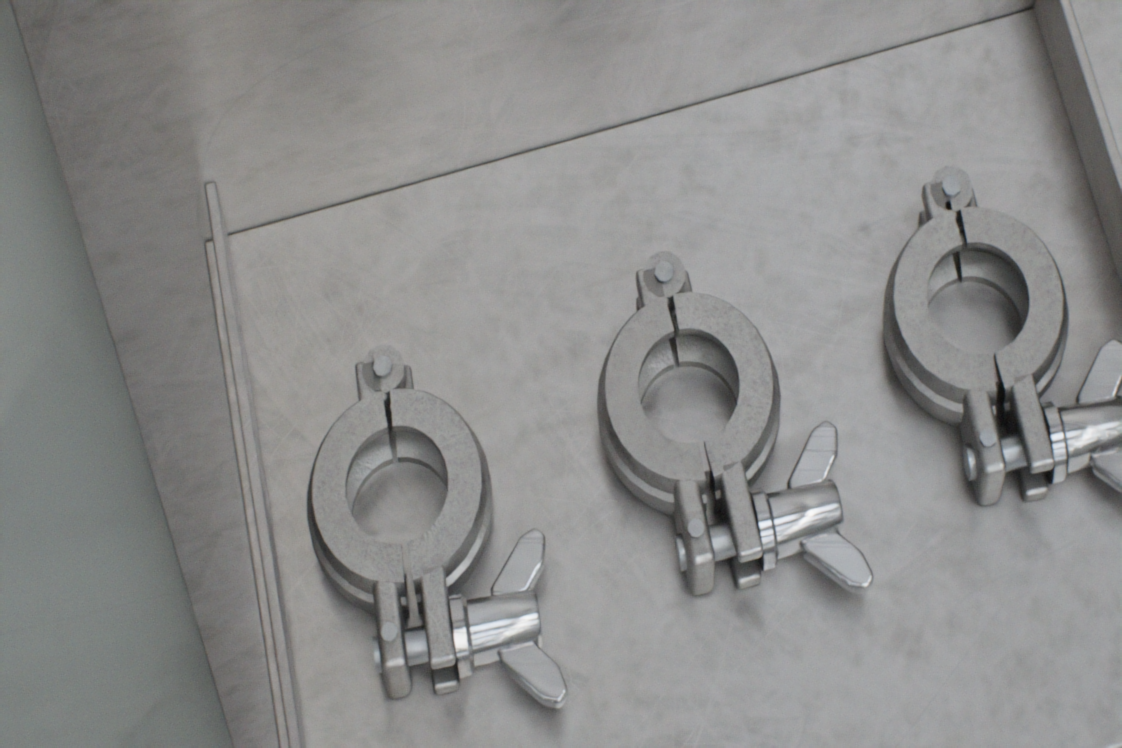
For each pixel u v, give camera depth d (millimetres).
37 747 890
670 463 618
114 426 760
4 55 632
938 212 643
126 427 762
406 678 605
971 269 650
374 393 629
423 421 625
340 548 612
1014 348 626
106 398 748
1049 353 625
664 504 621
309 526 621
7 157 659
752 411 622
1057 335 627
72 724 884
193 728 909
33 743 887
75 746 896
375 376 631
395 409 627
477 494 616
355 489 633
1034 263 635
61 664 853
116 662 861
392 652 601
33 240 687
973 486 626
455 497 616
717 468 617
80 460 768
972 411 620
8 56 632
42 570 807
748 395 624
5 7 619
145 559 818
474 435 624
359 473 634
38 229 684
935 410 630
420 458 635
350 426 625
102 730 893
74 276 702
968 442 625
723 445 619
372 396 628
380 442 636
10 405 739
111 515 794
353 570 610
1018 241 638
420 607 614
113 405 752
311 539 620
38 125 653
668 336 633
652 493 621
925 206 646
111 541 805
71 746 895
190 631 859
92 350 729
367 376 631
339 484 619
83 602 828
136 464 777
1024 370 624
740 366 627
